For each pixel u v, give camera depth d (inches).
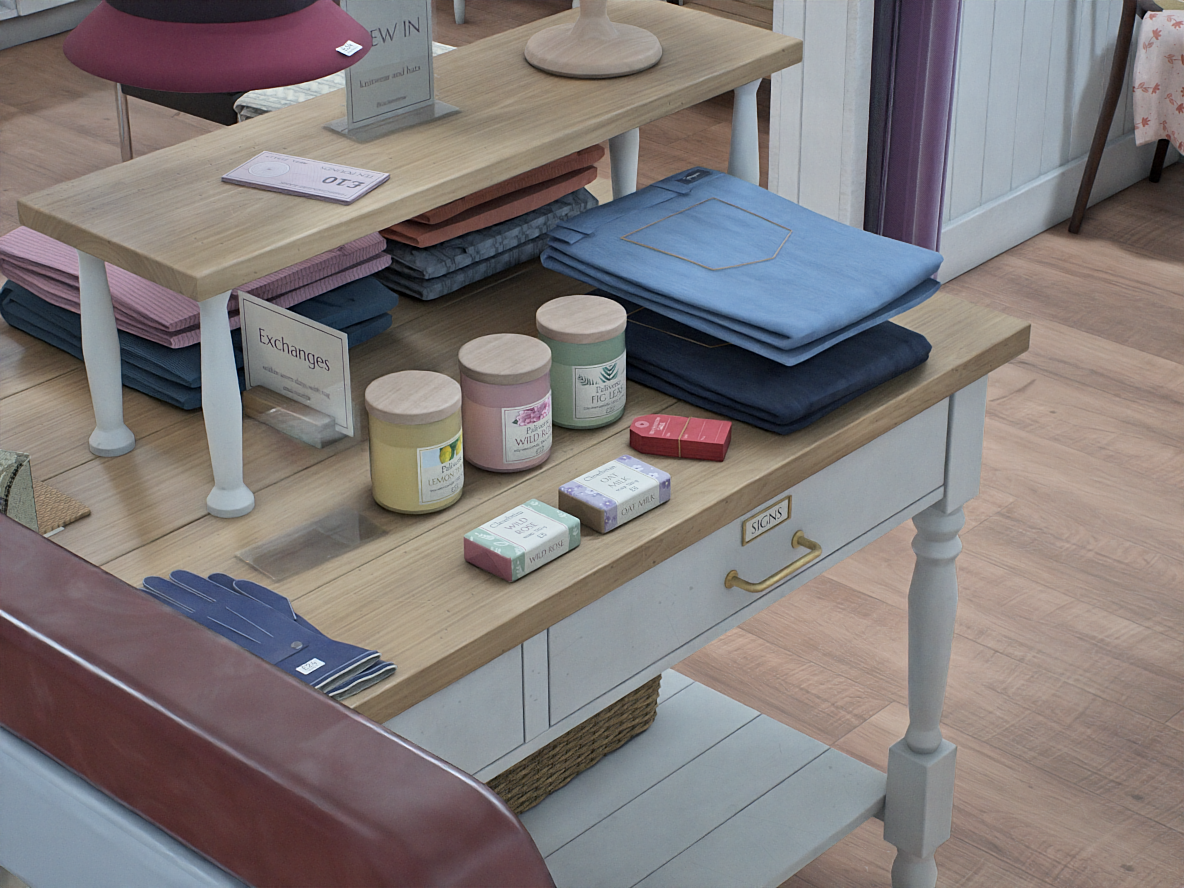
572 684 84.74
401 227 98.68
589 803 108.69
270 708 19.88
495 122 90.81
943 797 108.33
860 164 154.87
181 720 19.82
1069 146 184.34
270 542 83.12
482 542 80.96
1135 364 164.23
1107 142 188.38
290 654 75.65
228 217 82.91
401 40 90.04
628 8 102.68
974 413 99.31
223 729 19.62
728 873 104.24
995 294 174.33
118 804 21.05
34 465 88.07
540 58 95.58
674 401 92.26
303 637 76.65
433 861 18.32
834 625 135.57
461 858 18.44
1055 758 124.30
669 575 87.05
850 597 138.17
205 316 81.49
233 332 92.59
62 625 21.01
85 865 21.38
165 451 88.96
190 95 171.70
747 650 133.37
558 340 88.42
